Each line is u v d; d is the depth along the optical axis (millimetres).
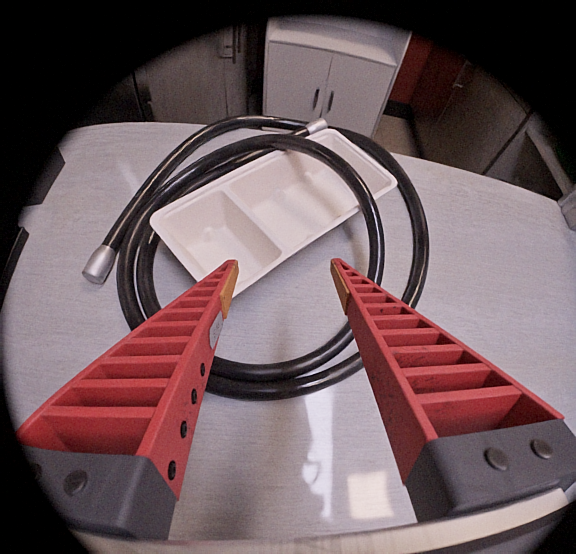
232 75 788
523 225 347
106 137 291
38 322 208
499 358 267
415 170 345
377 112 1234
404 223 307
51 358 201
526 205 366
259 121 324
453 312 276
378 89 1129
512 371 264
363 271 276
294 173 288
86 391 58
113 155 282
